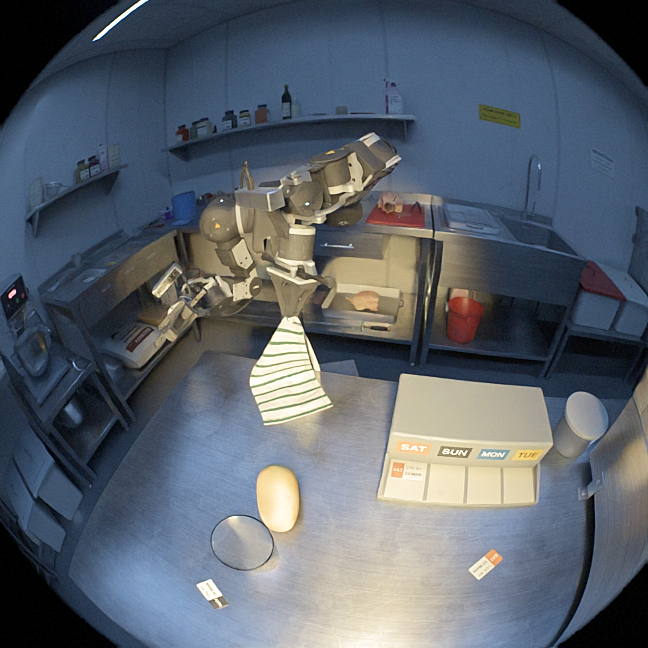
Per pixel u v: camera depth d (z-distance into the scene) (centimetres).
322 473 44.9
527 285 140.6
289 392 59.1
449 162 171.4
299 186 41.7
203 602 23.8
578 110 107.9
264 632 21.0
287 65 152.2
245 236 243.1
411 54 130.5
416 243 211.2
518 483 37.5
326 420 53.9
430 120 157.9
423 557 31.5
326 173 45.2
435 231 140.3
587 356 185.4
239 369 65.6
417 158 176.2
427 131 163.2
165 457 45.6
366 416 54.3
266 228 69.3
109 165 139.3
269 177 208.8
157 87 161.0
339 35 130.6
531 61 100.0
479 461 40.8
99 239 165.5
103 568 21.7
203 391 59.9
